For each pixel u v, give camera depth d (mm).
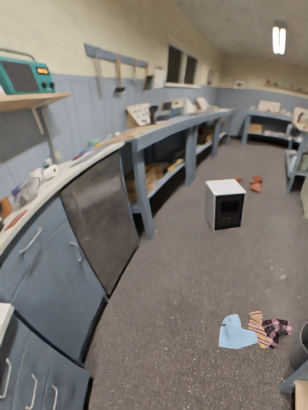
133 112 738
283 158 2960
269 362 1193
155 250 1403
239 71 1525
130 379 991
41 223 385
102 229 862
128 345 1066
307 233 1826
